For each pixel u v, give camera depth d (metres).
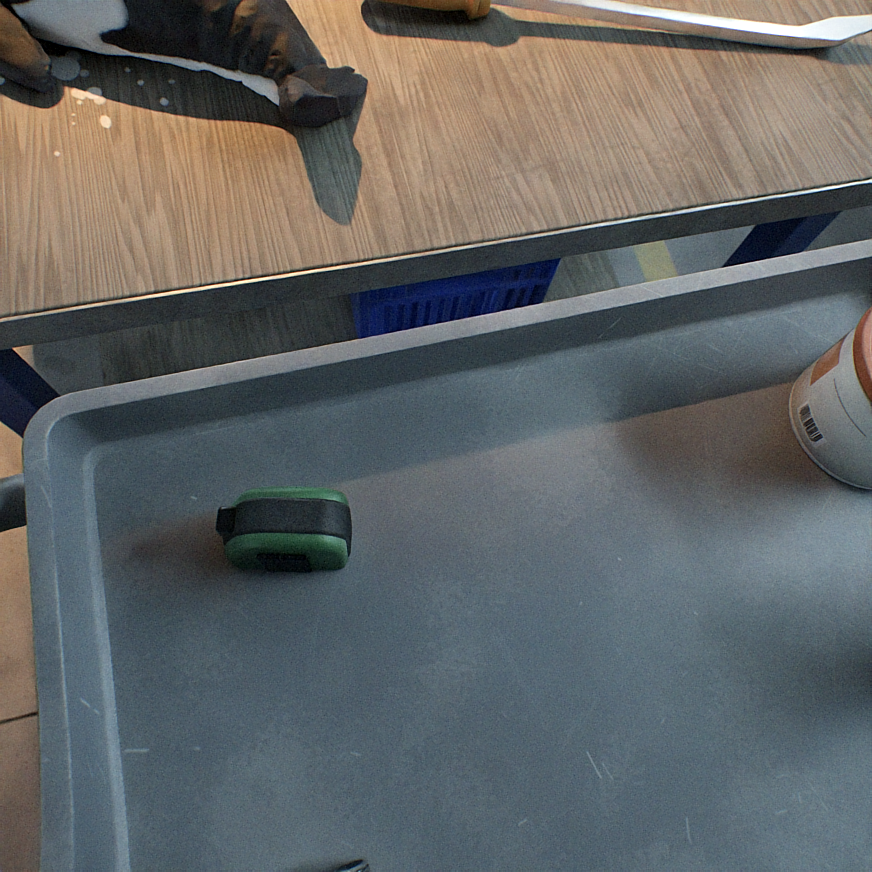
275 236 0.521
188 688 0.415
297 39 0.533
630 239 0.578
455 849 0.394
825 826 0.414
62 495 0.415
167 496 0.457
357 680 0.424
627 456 0.493
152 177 0.532
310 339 1.154
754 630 0.453
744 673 0.443
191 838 0.387
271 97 0.549
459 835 0.397
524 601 0.449
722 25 0.618
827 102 0.615
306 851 0.389
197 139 0.549
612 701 0.430
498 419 0.496
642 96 0.602
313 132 0.560
